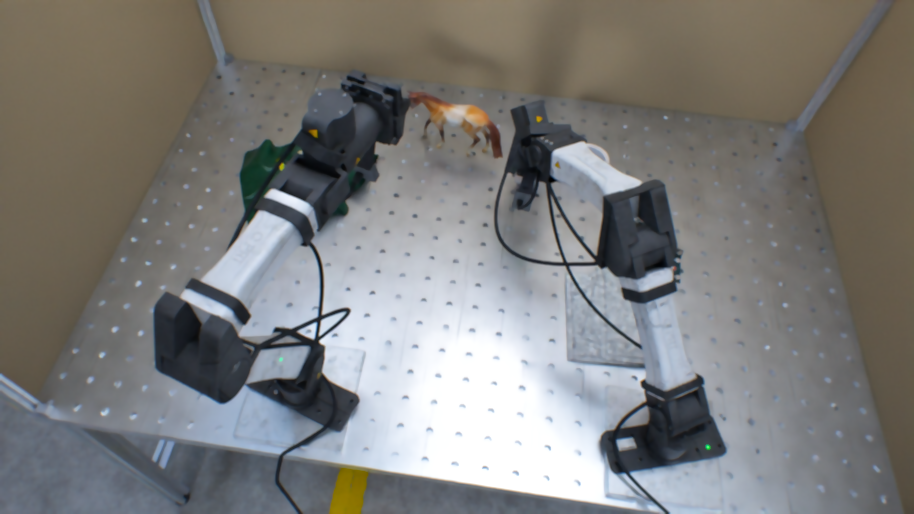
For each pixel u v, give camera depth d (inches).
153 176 53.83
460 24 56.18
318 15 57.53
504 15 54.81
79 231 44.90
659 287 35.87
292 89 60.91
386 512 65.40
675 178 55.78
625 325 46.47
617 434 40.08
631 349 45.36
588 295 48.04
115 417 42.07
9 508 64.54
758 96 58.01
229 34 60.77
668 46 55.03
